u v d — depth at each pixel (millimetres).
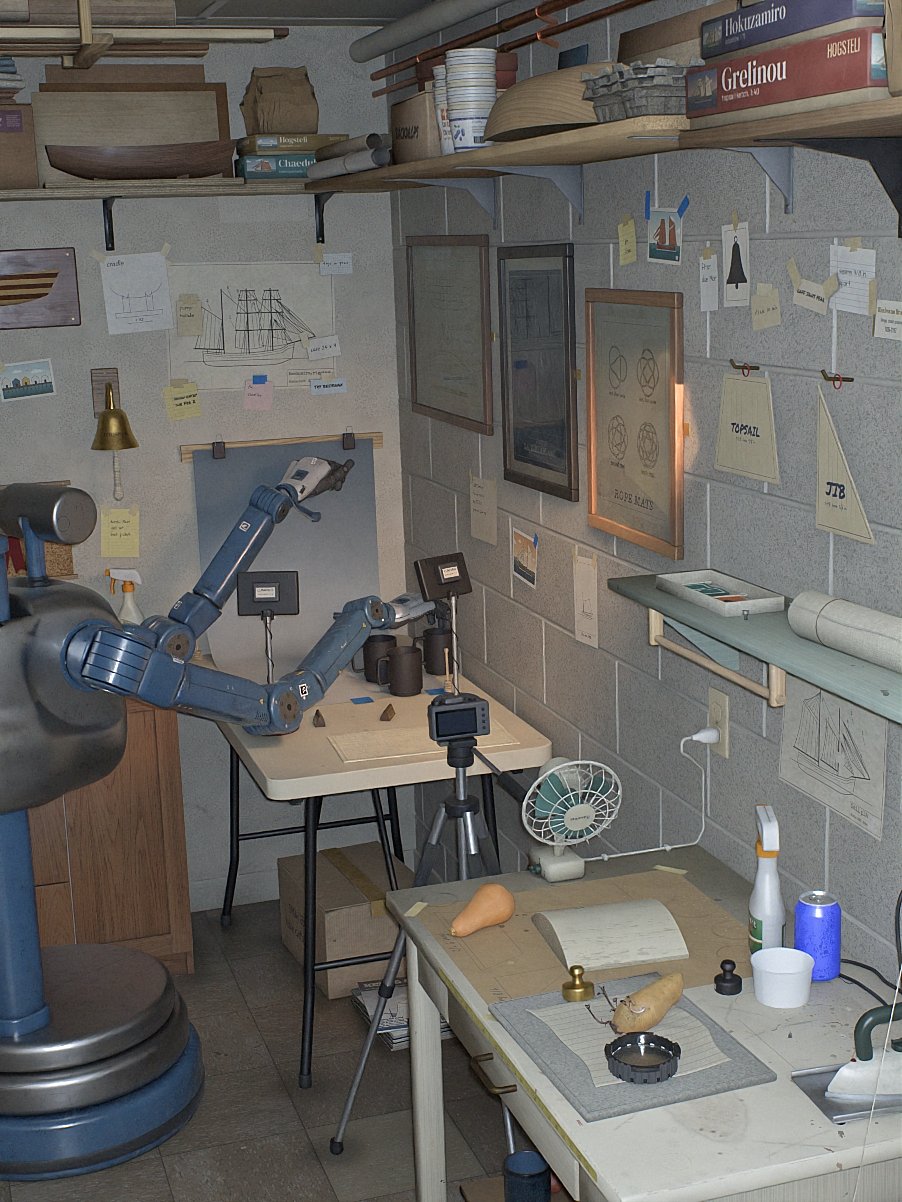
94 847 4170
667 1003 2256
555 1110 2096
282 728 3633
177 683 3374
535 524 3700
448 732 3173
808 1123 2045
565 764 2731
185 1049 3632
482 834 3276
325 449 4580
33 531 3408
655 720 3165
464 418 4042
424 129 3251
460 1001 2448
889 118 1815
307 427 4580
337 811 4821
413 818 4898
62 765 3329
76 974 3679
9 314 4269
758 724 2765
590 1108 2074
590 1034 2265
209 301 4433
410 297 4379
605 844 3471
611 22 3055
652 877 2847
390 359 4616
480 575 4095
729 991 2393
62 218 4280
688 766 3043
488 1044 2432
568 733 3617
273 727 3631
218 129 4317
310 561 4624
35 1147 3345
